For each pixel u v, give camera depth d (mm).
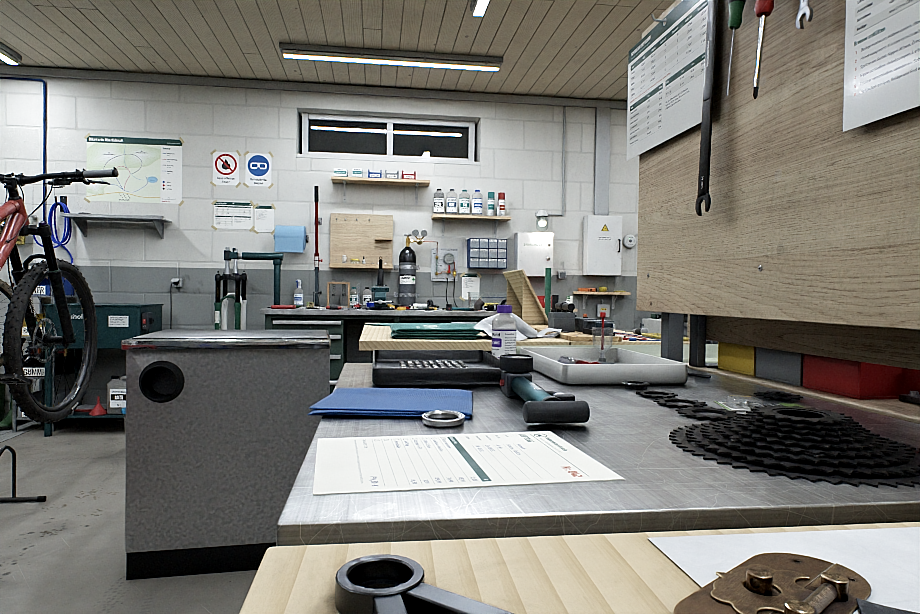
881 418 656
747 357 1012
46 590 2077
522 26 3823
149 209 4779
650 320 5079
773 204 761
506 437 540
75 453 3801
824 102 677
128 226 4761
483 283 5136
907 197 569
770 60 771
